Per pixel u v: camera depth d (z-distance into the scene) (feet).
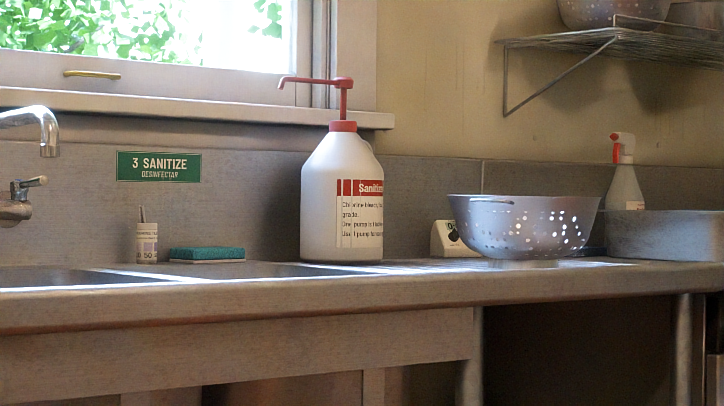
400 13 8.777
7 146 6.797
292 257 8.012
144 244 7.123
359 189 7.530
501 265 7.342
